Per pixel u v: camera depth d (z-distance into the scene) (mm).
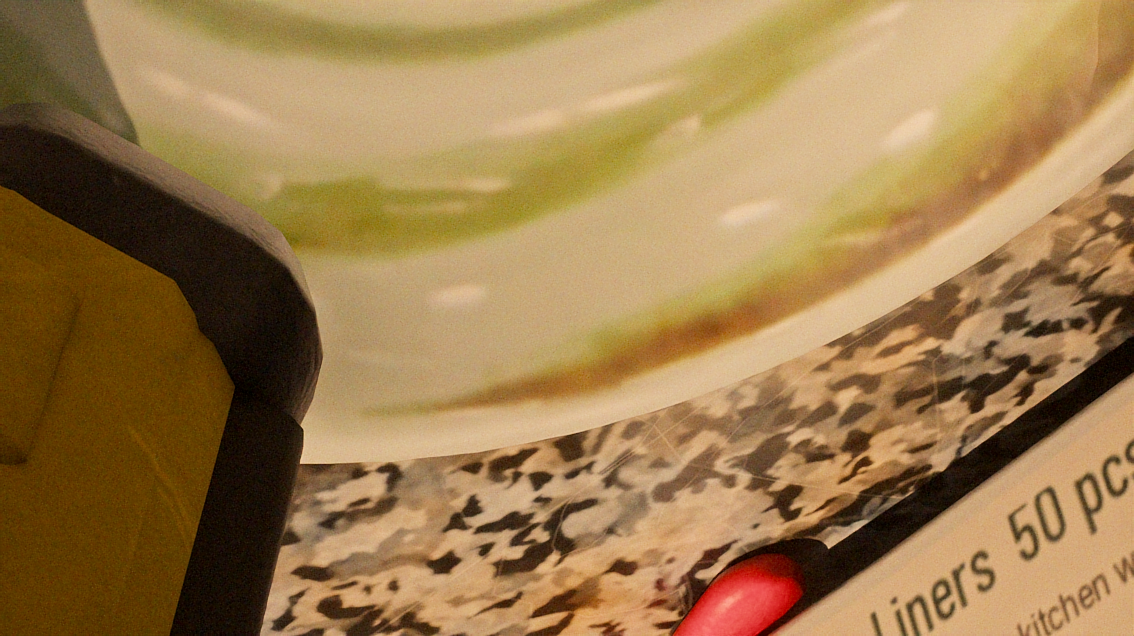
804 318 174
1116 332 246
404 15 161
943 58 170
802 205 174
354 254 168
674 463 240
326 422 167
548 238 173
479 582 248
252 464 81
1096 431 242
